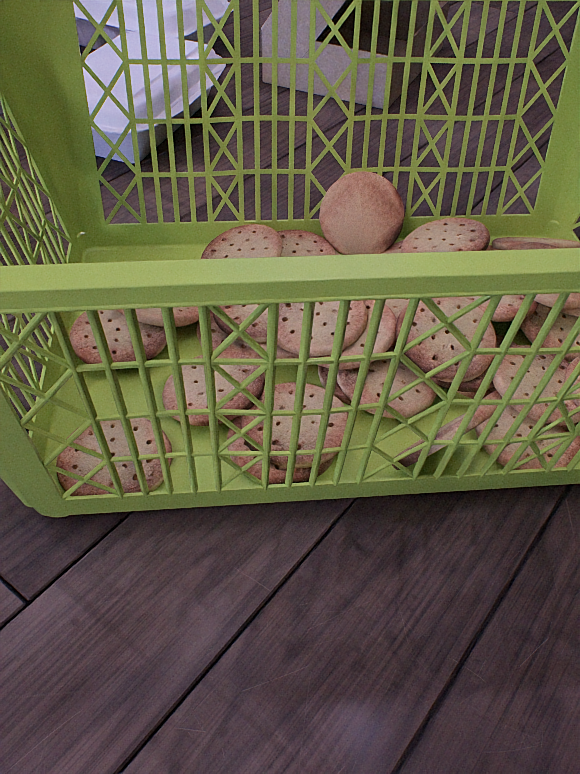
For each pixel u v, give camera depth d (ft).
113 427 1.445
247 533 1.327
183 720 1.088
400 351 0.957
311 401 1.470
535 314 1.675
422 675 1.147
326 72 2.640
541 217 1.987
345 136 2.478
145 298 0.743
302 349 0.928
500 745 1.074
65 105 1.685
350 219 1.864
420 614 1.221
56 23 1.582
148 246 1.915
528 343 1.696
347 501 1.384
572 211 1.930
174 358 0.928
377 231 1.870
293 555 1.297
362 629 1.199
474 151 2.423
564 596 1.252
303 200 2.170
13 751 1.051
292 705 1.108
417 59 1.708
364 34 3.171
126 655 1.158
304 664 1.155
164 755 1.053
